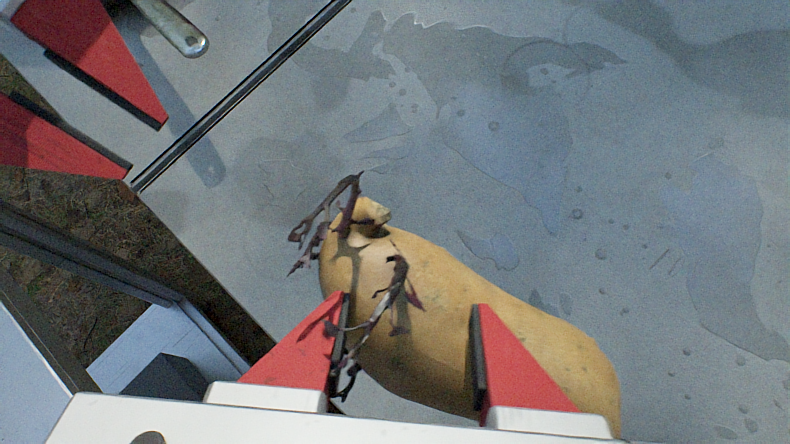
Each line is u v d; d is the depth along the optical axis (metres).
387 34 0.530
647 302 0.418
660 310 0.415
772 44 0.482
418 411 0.408
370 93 0.509
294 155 0.495
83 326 1.243
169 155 0.513
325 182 0.482
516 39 0.513
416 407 0.409
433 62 0.514
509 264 0.439
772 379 0.390
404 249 0.168
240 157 0.500
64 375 0.444
